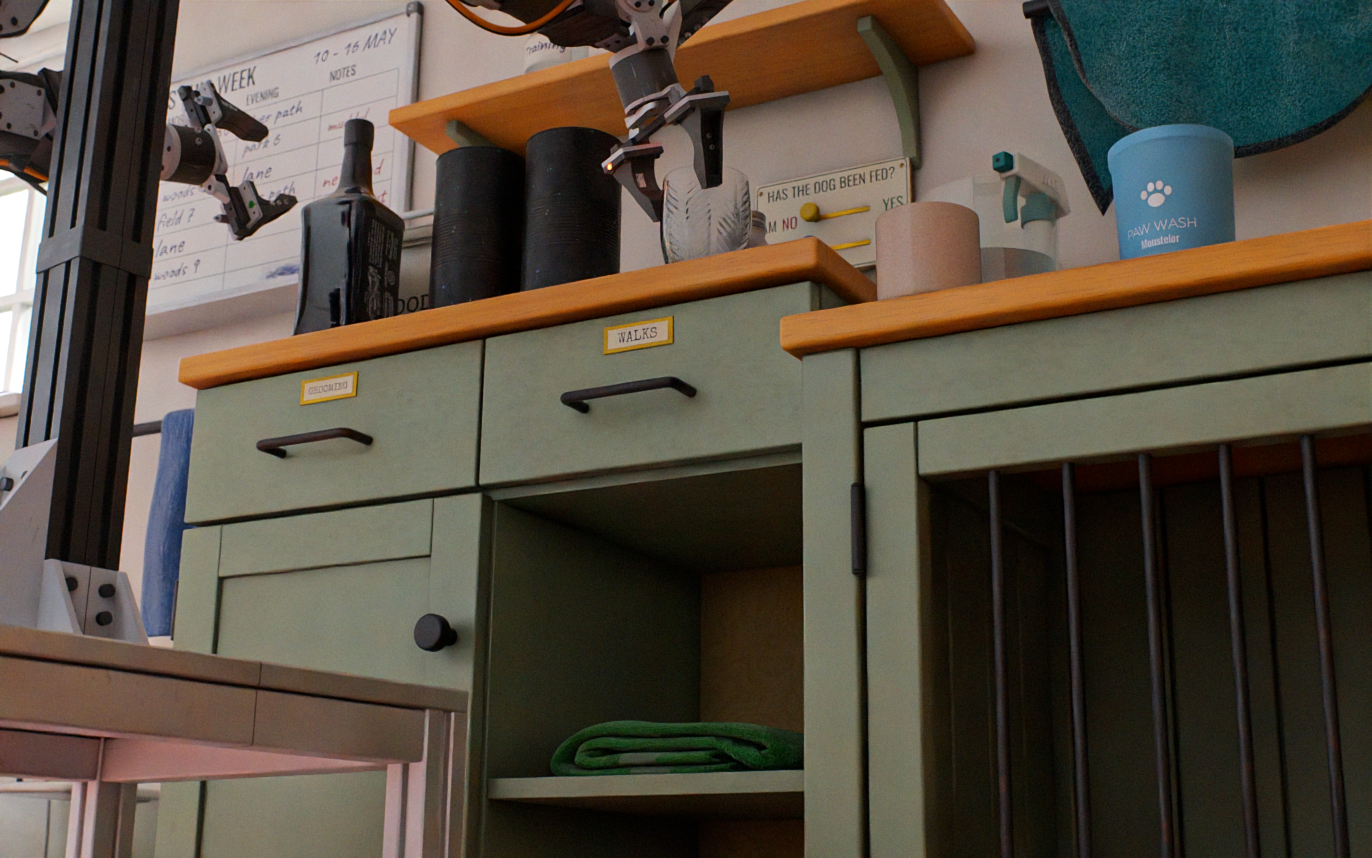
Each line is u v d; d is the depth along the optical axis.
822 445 1.254
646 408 1.498
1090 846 1.103
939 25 1.878
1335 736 1.044
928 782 1.165
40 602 1.172
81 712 0.975
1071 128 1.789
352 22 2.437
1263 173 1.743
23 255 3.046
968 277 1.262
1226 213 1.245
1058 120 1.798
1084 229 1.826
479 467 1.579
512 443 1.560
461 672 1.526
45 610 1.165
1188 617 1.622
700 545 1.765
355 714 1.132
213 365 1.753
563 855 1.606
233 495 1.717
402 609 1.585
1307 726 1.545
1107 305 1.173
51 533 1.188
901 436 1.229
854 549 1.213
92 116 1.277
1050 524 1.685
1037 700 1.606
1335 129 1.717
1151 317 1.160
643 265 2.099
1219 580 1.616
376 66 2.398
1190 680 1.607
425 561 1.585
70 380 1.220
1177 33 1.706
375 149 2.359
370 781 1.555
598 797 1.467
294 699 1.095
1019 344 1.203
